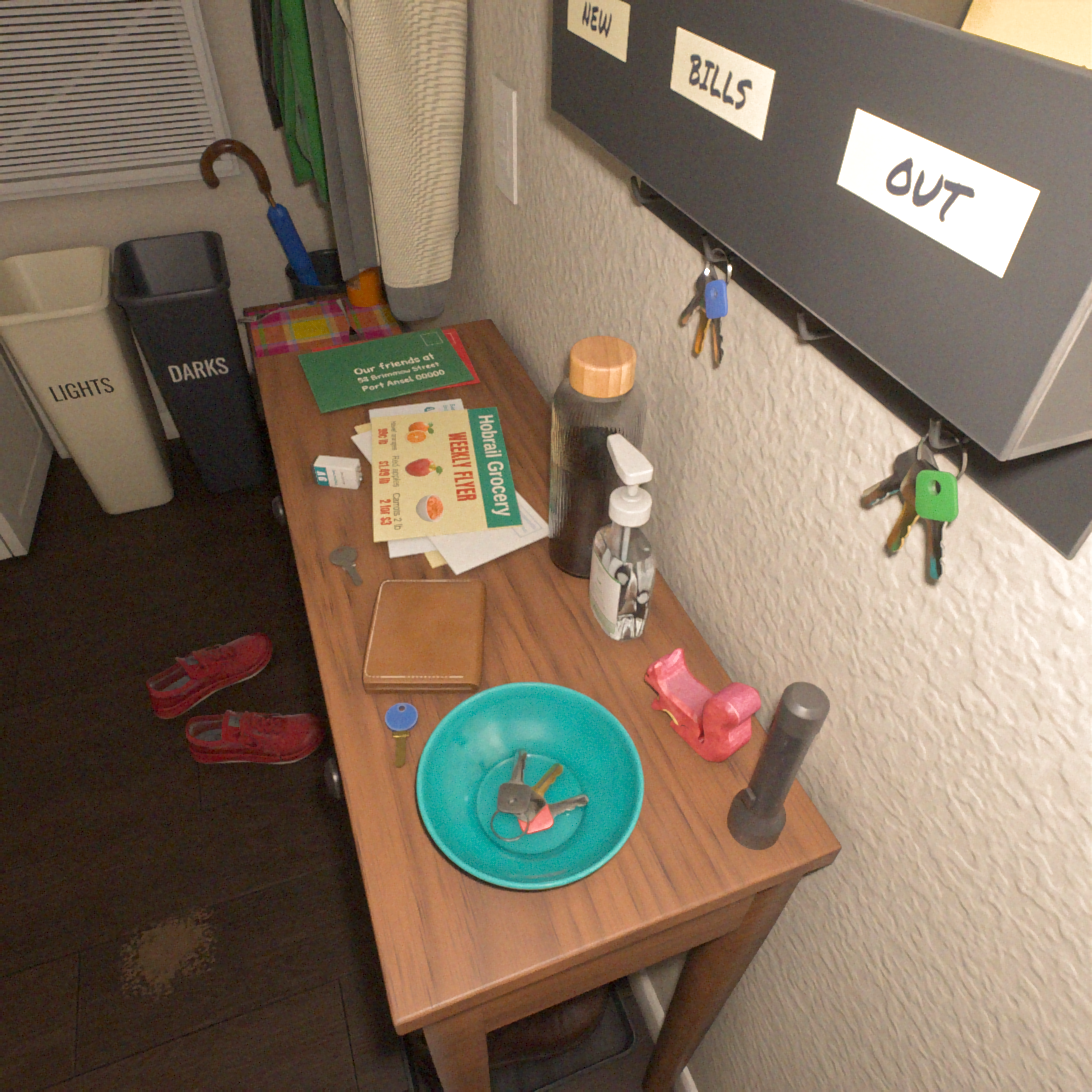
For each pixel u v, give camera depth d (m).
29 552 1.883
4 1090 1.111
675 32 0.379
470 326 1.034
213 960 1.235
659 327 0.634
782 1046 0.745
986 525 0.371
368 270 1.758
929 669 0.431
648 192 0.593
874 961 0.555
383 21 0.841
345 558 0.720
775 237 0.344
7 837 1.376
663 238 0.594
